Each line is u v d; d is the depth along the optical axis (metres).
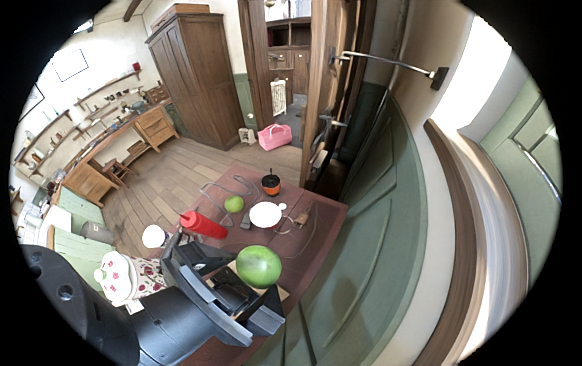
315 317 0.204
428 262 0.080
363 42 0.510
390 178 0.315
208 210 0.468
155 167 1.708
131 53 0.714
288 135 1.781
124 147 1.629
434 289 0.052
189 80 0.910
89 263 0.374
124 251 0.858
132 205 1.259
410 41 0.234
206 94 1.094
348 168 1.581
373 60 0.609
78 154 0.818
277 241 0.399
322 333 0.132
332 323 0.141
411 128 0.249
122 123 1.190
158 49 0.591
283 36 2.536
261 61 1.082
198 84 0.949
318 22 0.107
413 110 0.249
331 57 0.192
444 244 0.074
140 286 0.170
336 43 0.184
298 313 0.293
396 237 0.172
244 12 0.473
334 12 0.098
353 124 1.197
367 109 1.006
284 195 0.507
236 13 0.487
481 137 0.112
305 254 0.371
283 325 0.302
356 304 0.150
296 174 1.532
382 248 0.210
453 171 0.092
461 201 0.071
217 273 0.306
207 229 0.306
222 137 1.629
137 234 1.020
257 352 0.210
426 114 0.182
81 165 0.756
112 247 0.810
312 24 0.113
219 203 0.487
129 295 0.129
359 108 1.037
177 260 0.093
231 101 1.431
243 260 0.148
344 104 0.736
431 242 0.092
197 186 1.452
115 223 1.061
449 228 0.078
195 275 0.080
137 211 1.208
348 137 1.351
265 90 1.440
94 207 0.985
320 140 0.342
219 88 1.172
